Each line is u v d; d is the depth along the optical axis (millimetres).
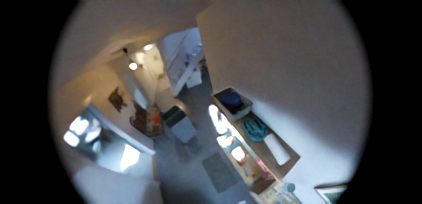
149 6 327
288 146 530
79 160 306
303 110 372
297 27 239
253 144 637
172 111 2097
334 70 172
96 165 485
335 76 174
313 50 226
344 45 102
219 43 870
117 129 1228
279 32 328
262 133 597
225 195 1154
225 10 545
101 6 115
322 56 200
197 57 3523
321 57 206
